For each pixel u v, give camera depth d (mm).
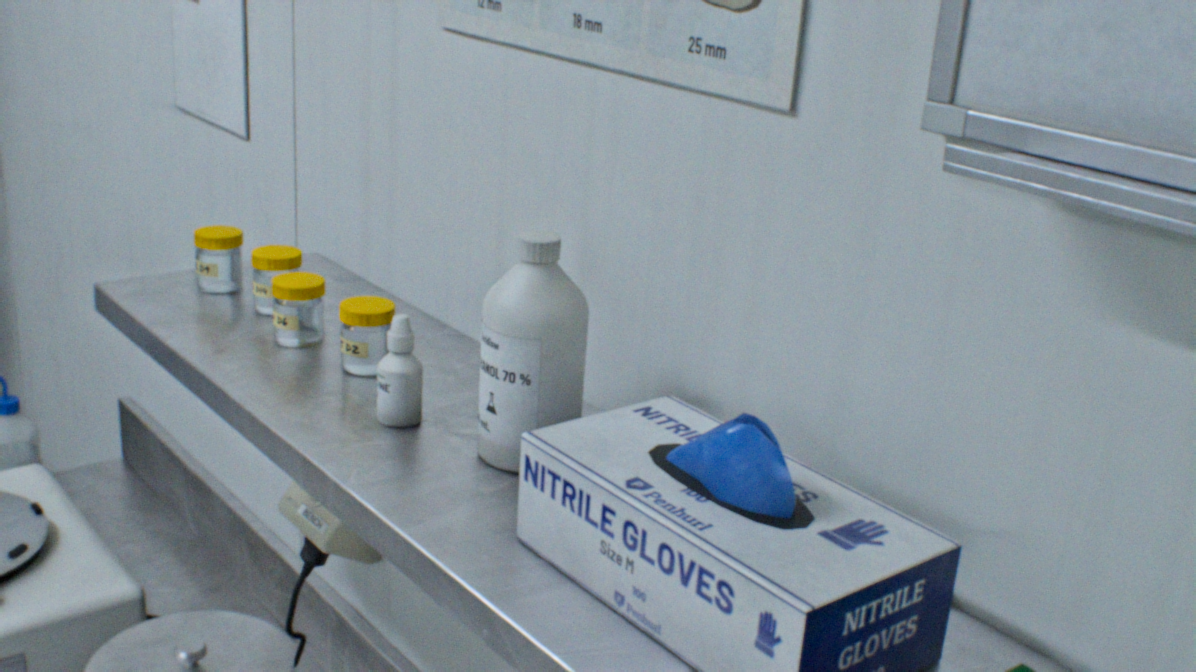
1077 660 717
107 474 1938
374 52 1217
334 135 1308
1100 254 665
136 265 1853
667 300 942
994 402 732
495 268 1115
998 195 707
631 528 719
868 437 811
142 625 1350
